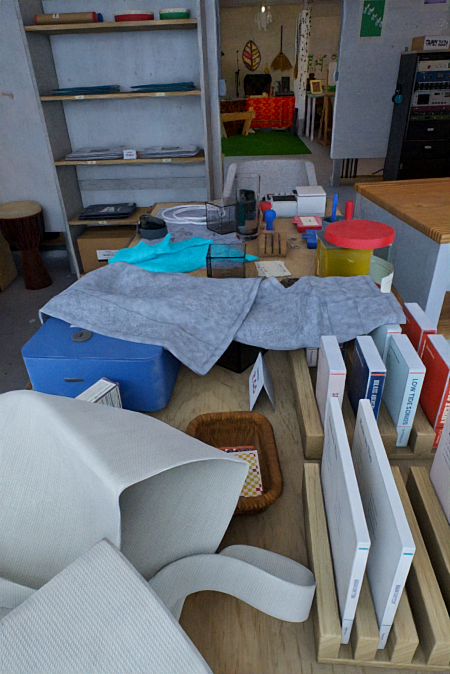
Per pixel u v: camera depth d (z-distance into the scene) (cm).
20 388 212.0
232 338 57.9
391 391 49.8
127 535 33.2
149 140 281.5
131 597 21.2
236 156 773.8
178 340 55.2
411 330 54.0
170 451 29.1
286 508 44.2
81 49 257.1
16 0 219.6
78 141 283.4
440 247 116.3
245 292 63.3
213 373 64.5
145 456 27.8
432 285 122.0
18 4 220.5
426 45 434.0
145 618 20.8
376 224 72.1
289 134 1009.8
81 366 53.4
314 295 54.3
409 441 49.6
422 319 52.6
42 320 65.7
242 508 40.8
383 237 66.5
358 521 27.7
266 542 41.1
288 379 62.6
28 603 20.1
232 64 1038.5
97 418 31.1
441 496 39.4
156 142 281.9
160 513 33.7
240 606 36.2
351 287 60.0
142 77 263.3
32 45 234.4
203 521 33.4
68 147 280.3
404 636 30.2
